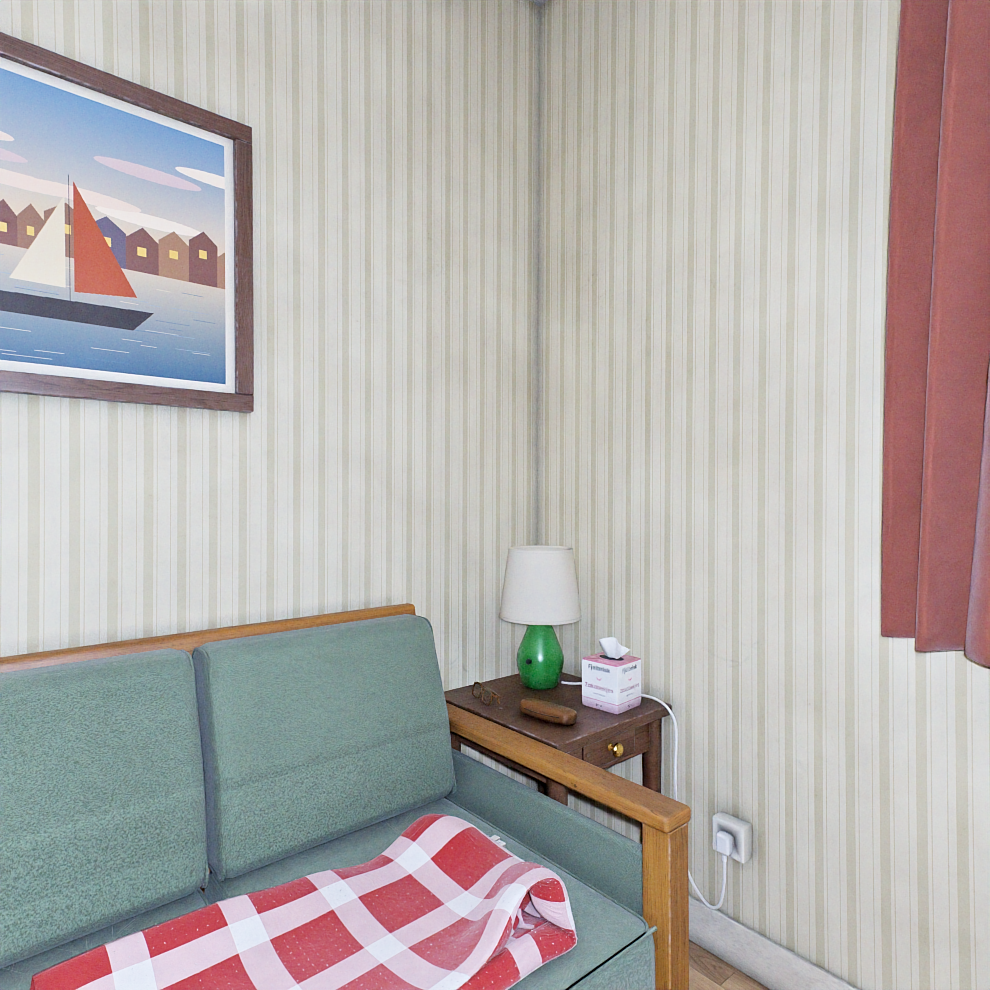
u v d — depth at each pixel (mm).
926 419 1144
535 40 2151
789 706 1530
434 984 913
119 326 1365
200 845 1203
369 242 1757
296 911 1093
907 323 1211
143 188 1394
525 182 2127
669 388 1777
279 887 1141
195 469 1474
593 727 1572
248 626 1480
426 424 1880
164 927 1018
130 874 1125
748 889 1610
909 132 1181
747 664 1607
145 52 1411
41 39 1295
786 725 1535
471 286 1984
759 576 1583
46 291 1285
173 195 1431
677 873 1166
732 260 1638
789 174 1532
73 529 1327
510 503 2092
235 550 1532
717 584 1668
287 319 1611
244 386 1516
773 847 1561
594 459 1979
